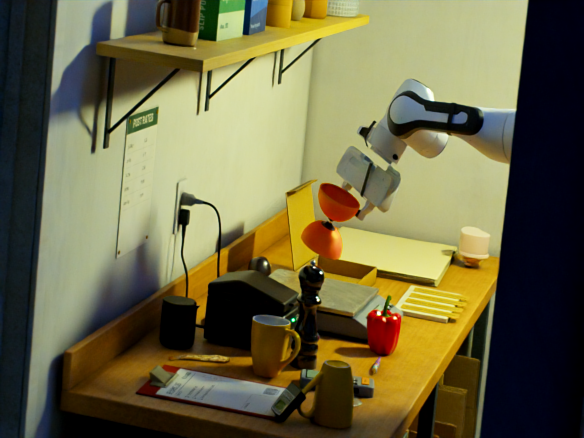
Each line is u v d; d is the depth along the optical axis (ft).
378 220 18.545
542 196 5.527
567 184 5.505
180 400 12.079
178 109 14.072
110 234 12.808
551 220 5.528
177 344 13.290
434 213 18.400
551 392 5.587
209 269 15.134
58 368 12.078
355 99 18.463
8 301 11.384
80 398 11.983
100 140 12.346
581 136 5.479
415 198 18.429
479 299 16.264
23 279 11.344
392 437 12.010
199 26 12.931
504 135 13.341
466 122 13.422
